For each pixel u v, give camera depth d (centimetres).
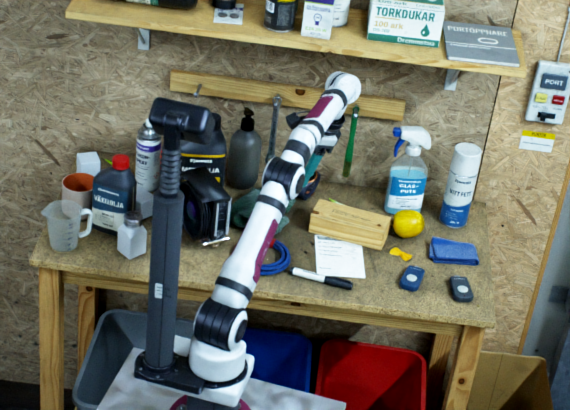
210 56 280.4
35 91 289.8
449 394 272.1
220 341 222.3
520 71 253.1
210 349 224.5
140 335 320.7
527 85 277.0
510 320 314.1
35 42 282.6
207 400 228.9
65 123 293.9
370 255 272.2
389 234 279.7
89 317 319.1
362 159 291.8
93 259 261.2
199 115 202.1
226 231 265.1
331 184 294.7
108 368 324.6
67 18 256.1
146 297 321.0
